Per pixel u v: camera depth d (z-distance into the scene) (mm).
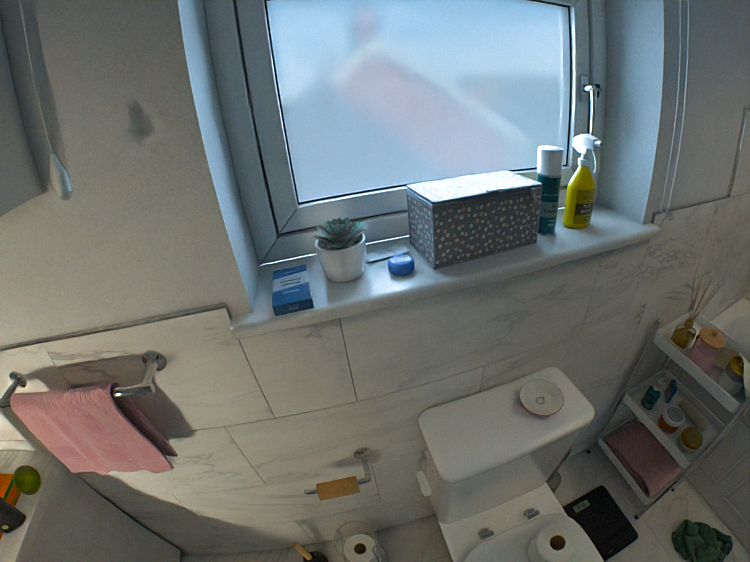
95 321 481
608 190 773
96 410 445
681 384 972
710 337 705
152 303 495
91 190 391
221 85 517
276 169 624
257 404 636
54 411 424
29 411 410
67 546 475
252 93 548
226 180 521
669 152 604
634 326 867
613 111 680
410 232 689
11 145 290
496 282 627
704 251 822
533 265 599
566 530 609
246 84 545
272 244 680
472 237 601
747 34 491
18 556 329
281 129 591
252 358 579
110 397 442
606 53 630
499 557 655
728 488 744
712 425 806
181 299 505
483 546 694
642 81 565
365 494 925
